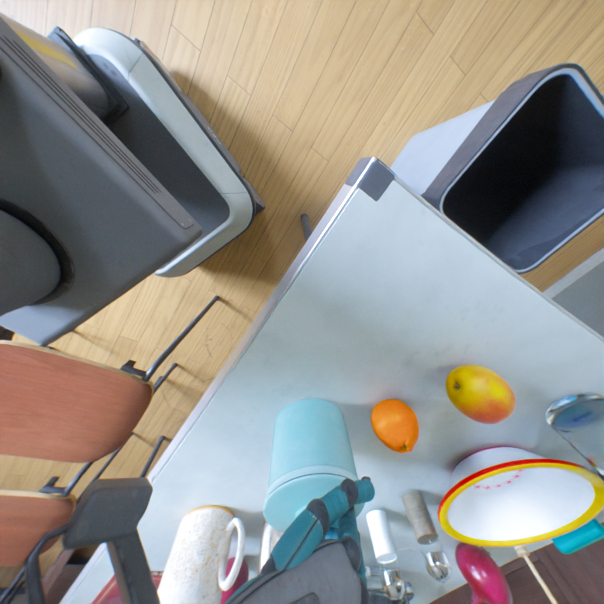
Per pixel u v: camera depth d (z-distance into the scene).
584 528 0.435
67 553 1.686
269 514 0.261
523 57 0.791
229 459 0.366
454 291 0.263
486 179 0.812
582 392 0.349
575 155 0.561
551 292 1.185
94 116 0.323
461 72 0.789
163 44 0.713
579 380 0.338
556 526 0.414
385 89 0.788
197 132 0.632
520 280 0.264
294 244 0.986
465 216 0.816
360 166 0.216
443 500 0.368
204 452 0.353
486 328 0.290
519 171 0.707
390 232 0.228
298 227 0.956
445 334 0.290
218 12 0.694
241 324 1.143
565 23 0.770
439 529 0.509
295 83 0.763
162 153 0.607
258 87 0.761
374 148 0.855
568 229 0.563
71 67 0.483
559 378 0.335
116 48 0.547
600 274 1.162
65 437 0.731
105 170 0.292
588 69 0.822
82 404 0.684
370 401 0.335
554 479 0.401
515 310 0.280
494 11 0.742
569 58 0.805
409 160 0.749
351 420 0.350
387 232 0.228
